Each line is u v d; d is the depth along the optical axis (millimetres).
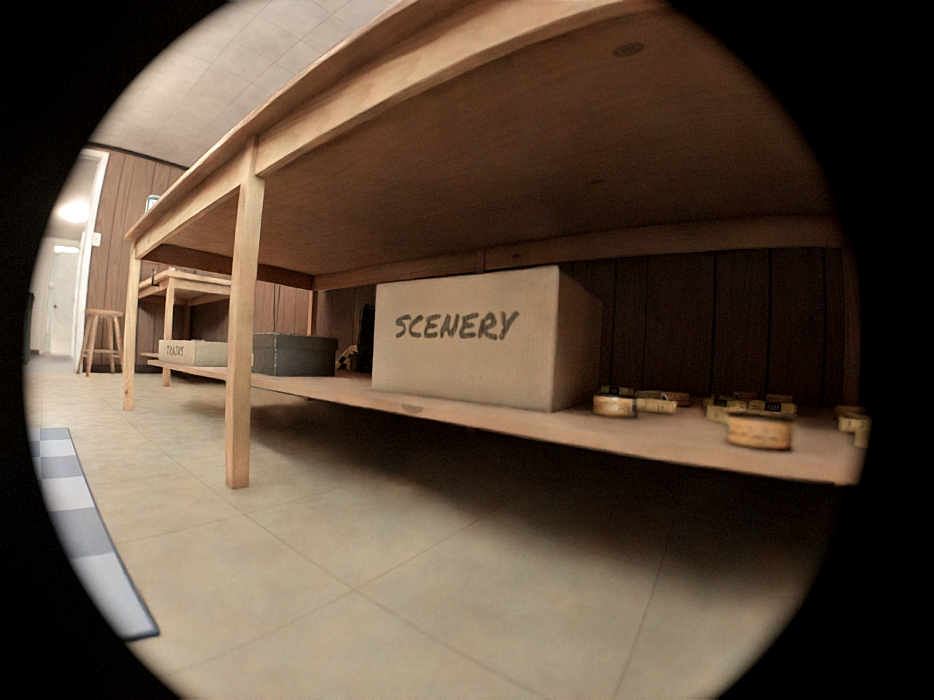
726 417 515
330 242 1478
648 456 368
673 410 615
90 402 1528
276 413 1670
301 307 2373
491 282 601
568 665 328
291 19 1742
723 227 975
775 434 323
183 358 1296
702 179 780
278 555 501
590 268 1288
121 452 876
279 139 662
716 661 311
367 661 324
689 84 494
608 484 905
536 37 362
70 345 5953
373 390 753
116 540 466
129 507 580
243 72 2158
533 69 516
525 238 1313
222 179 827
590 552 561
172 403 1722
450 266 1556
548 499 790
